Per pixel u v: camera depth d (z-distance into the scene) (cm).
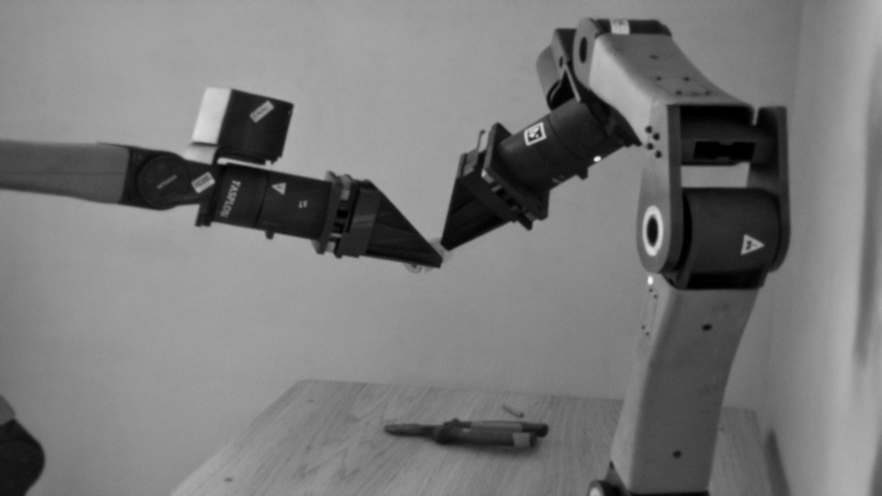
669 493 95.5
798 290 150.7
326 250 115.9
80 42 189.4
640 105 90.0
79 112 191.8
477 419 166.7
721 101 86.1
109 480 204.5
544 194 113.8
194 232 193.1
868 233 101.1
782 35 173.5
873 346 94.6
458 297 188.7
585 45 112.0
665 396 90.9
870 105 105.1
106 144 109.7
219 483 140.6
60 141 193.3
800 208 155.6
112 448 203.2
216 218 114.2
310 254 190.9
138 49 188.3
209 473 143.7
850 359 105.5
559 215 183.7
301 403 171.9
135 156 106.4
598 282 184.9
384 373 193.1
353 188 114.6
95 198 104.4
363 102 184.6
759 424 185.6
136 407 200.9
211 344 196.6
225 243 192.7
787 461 148.5
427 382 192.4
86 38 189.2
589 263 184.5
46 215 196.3
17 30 190.6
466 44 180.5
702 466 93.7
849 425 103.4
